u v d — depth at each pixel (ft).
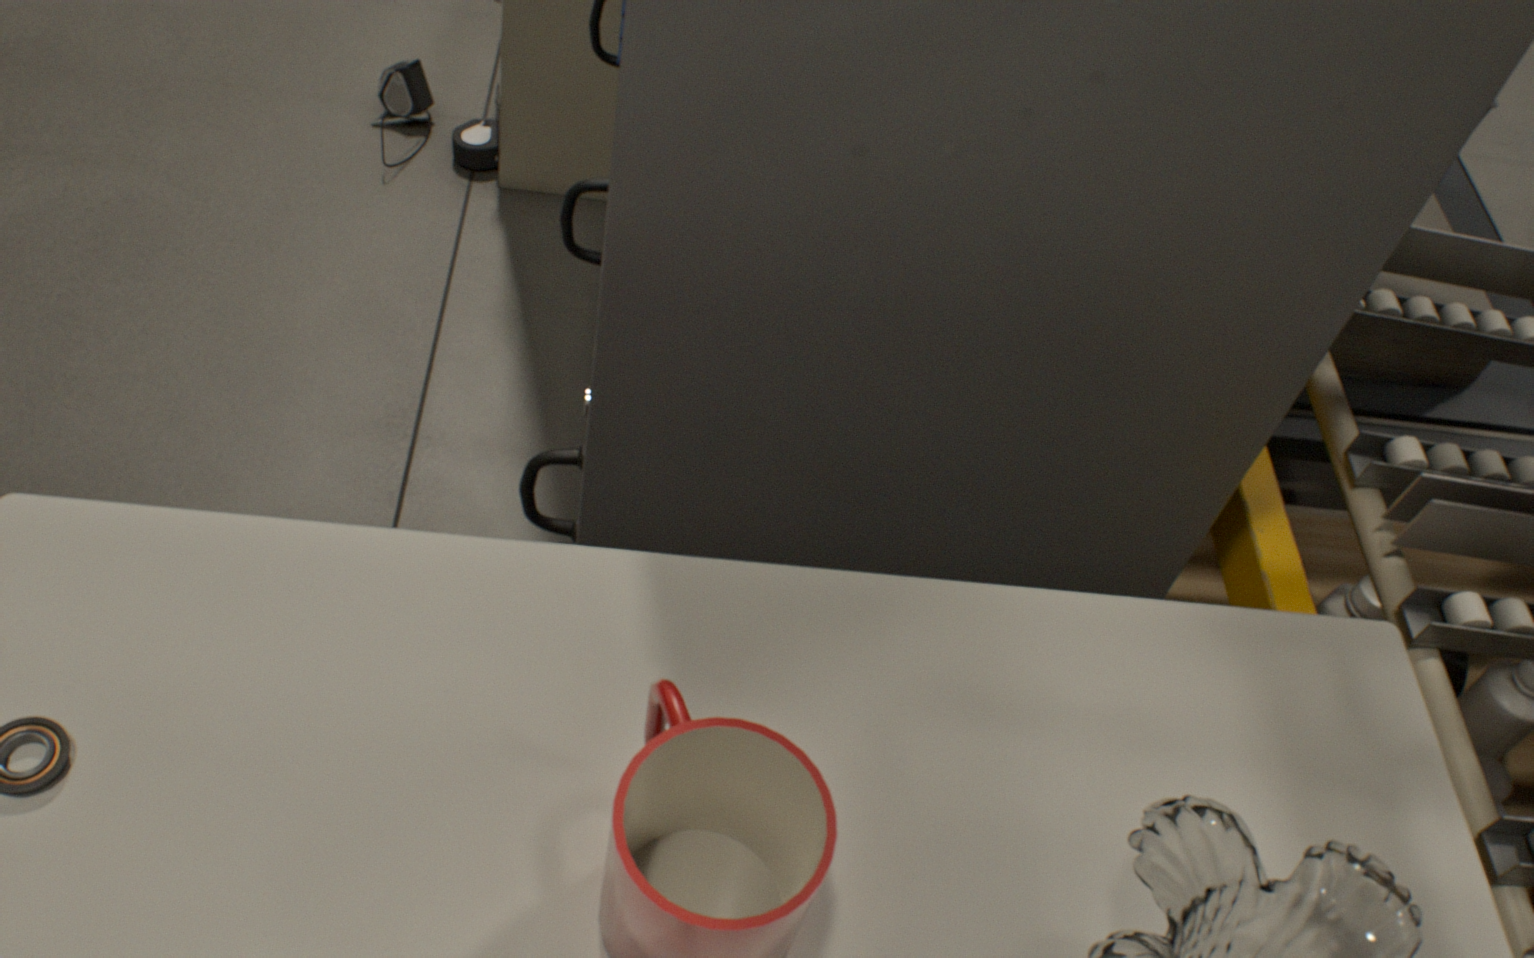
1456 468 3.613
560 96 6.091
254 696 2.016
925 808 2.084
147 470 5.135
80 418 5.233
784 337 2.776
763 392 2.899
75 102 6.357
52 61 6.512
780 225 2.555
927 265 2.633
